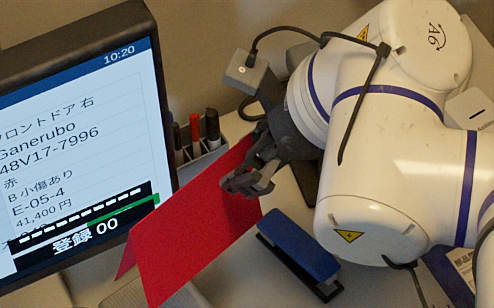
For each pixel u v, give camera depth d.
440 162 1.088
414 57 1.130
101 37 1.259
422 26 1.149
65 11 1.514
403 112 1.116
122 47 1.268
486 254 0.970
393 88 1.125
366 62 1.147
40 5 1.488
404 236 1.084
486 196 1.069
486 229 0.998
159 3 1.580
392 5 1.143
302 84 1.234
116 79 1.298
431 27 1.154
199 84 1.731
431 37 1.150
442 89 1.143
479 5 1.904
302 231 1.598
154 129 1.386
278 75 1.799
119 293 1.575
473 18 1.921
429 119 1.127
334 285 1.600
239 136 1.746
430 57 1.141
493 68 1.799
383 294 1.598
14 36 1.504
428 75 1.133
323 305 1.592
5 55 1.250
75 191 1.400
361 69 1.146
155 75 1.323
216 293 1.607
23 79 1.238
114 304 1.567
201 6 1.620
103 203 1.439
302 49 1.585
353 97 1.134
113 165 1.398
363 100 1.126
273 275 1.619
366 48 1.152
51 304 1.592
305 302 1.596
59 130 1.314
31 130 1.293
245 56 1.290
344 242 1.113
